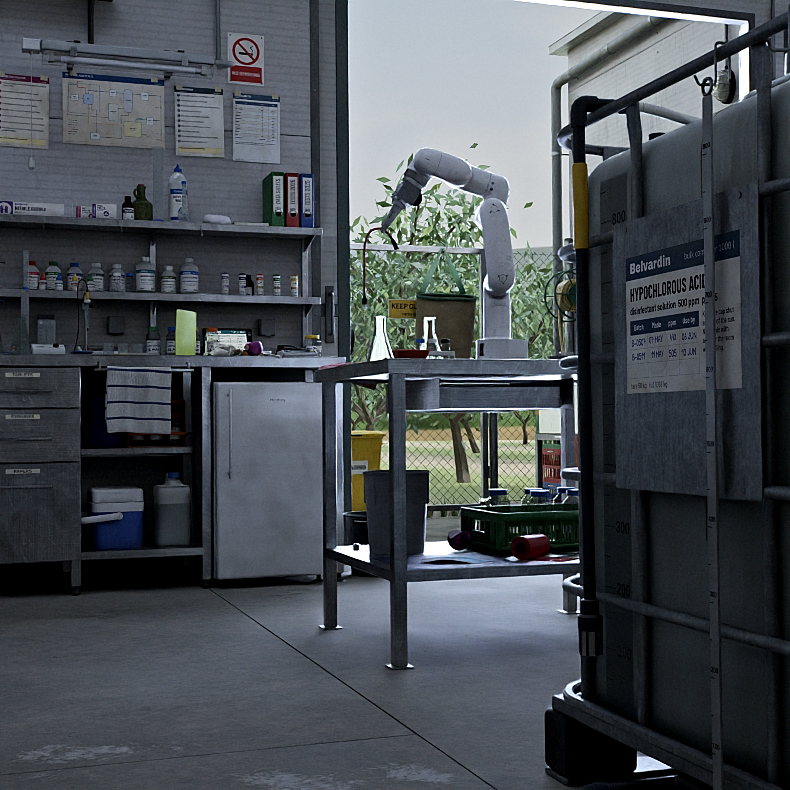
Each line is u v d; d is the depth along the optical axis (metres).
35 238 5.075
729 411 1.646
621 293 1.921
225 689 2.933
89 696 2.874
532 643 3.505
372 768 2.252
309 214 5.259
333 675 3.090
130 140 5.205
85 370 5.126
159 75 5.257
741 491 1.617
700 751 1.742
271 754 2.354
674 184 1.850
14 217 4.815
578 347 2.000
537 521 3.573
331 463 3.794
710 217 1.660
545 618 3.948
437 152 3.555
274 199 5.161
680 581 1.835
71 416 4.565
